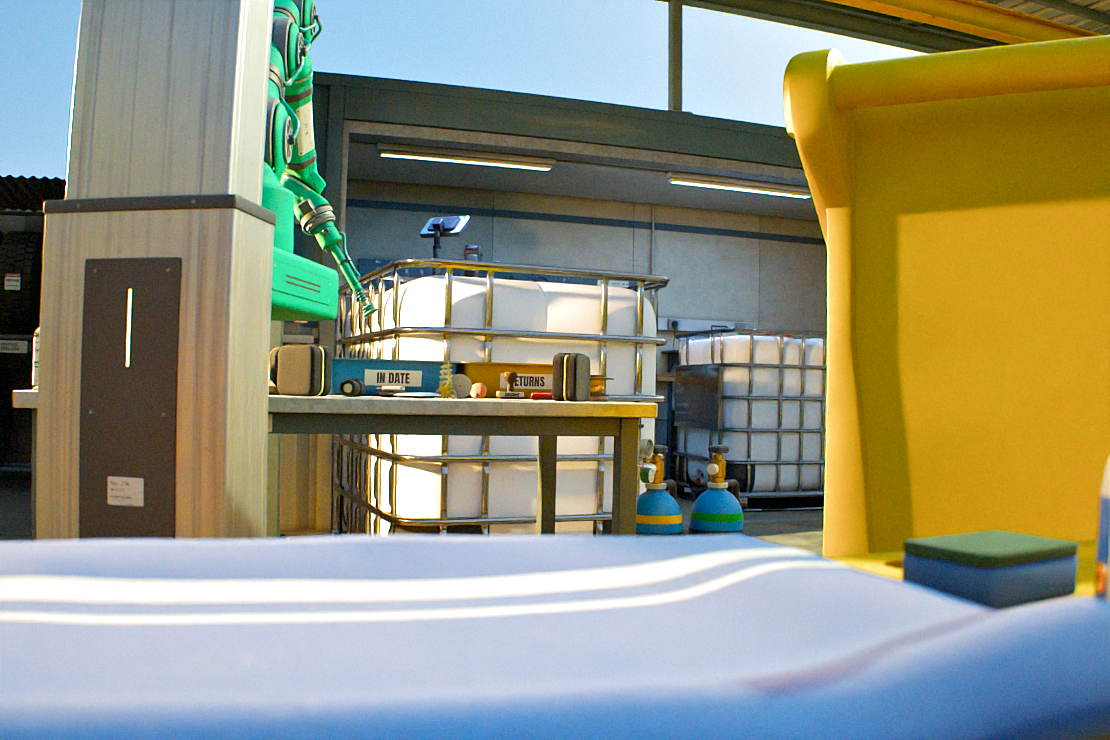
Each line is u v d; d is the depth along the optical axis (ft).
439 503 10.169
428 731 0.740
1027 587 1.652
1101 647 0.936
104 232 3.404
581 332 10.833
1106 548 1.290
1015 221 4.363
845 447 4.751
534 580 1.529
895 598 1.258
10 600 1.243
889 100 4.365
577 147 17.452
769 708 0.838
